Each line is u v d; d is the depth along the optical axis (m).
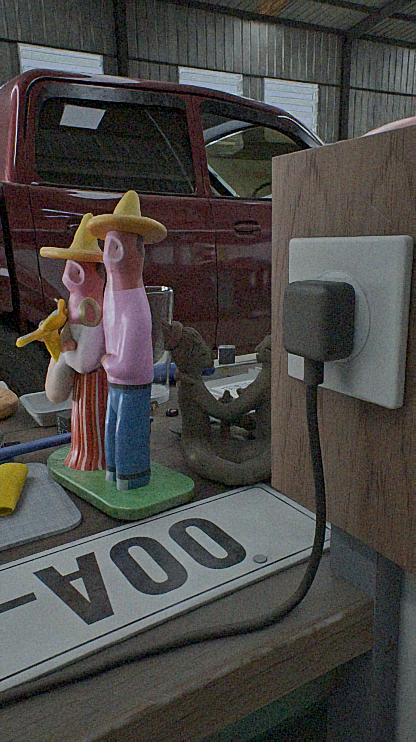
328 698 0.386
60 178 11.657
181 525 0.412
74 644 0.297
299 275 0.315
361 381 0.285
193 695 0.272
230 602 0.330
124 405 0.437
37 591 0.342
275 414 0.372
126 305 0.421
